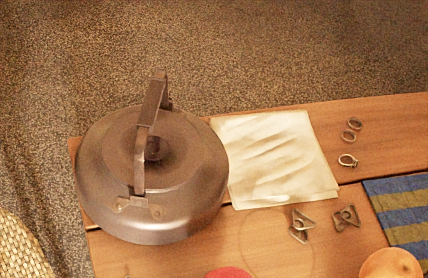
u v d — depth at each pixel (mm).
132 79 1694
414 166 656
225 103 1671
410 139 677
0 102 1620
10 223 922
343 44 1858
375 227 608
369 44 1873
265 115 659
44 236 1414
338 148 658
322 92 1729
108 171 543
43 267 888
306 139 654
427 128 689
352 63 1813
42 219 1437
